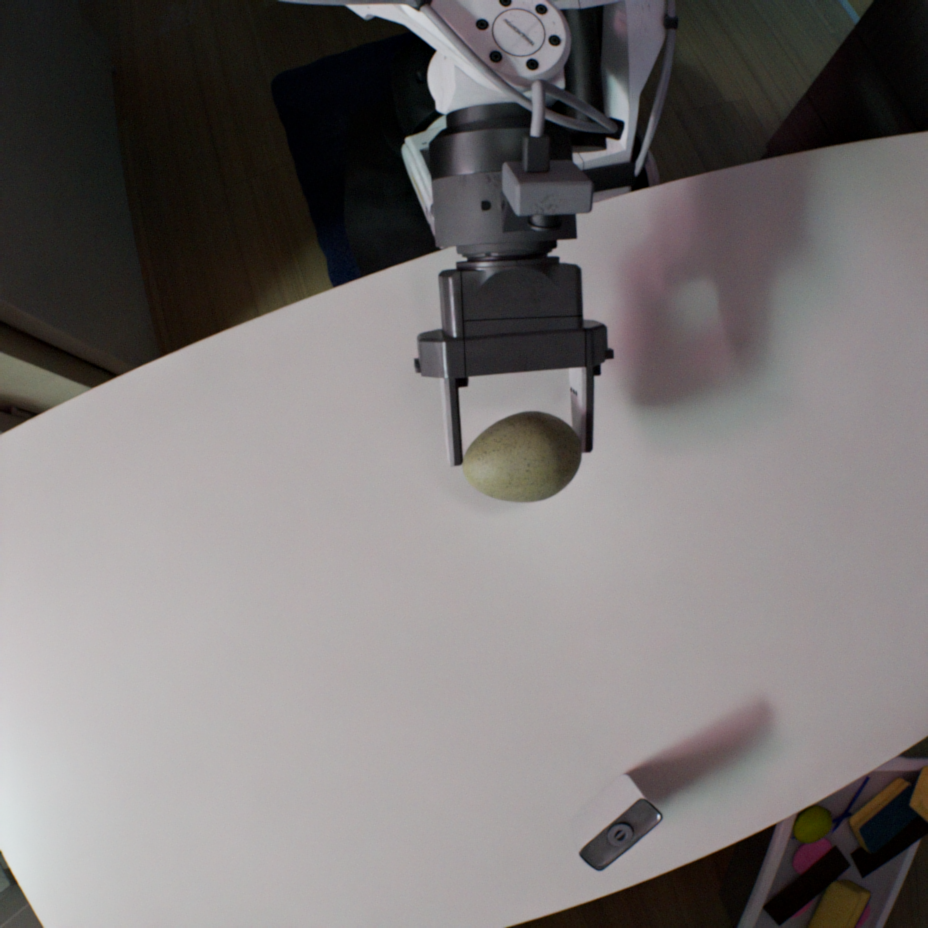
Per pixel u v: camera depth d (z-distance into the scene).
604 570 0.537
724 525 0.539
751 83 1.346
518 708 0.528
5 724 0.524
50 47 0.963
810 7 1.372
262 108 1.339
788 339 0.552
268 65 1.349
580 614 0.534
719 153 1.330
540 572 0.537
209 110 1.340
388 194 1.138
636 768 0.524
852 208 0.562
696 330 0.552
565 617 0.534
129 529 0.539
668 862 0.516
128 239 1.265
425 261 0.556
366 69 1.340
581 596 0.535
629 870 0.516
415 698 0.529
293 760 0.524
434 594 0.535
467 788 0.523
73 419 0.547
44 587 0.535
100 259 1.091
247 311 1.301
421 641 0.532
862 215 0.562
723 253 0.557
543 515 0.540
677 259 0.557
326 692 0.529
